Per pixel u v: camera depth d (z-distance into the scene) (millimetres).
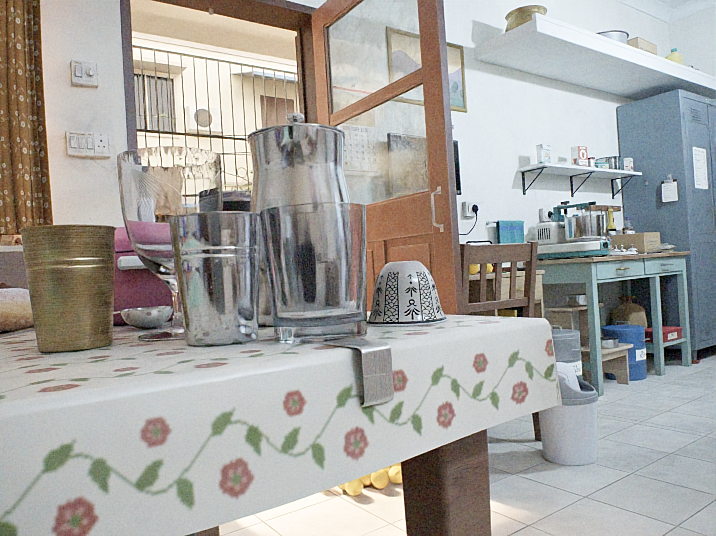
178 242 401
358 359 342
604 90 4151
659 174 4027
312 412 319
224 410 290
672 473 2002
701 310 3949
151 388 272
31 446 240
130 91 2204
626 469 2072
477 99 3375
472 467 448
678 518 1659
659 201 4037
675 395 3087
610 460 2175
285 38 4551
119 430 261
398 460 351
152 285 650
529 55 3351
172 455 273
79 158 2092
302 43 2854
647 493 1850
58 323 415
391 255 2267
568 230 3325
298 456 311
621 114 4236
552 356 452
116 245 637
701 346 3926
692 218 3921
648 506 1753
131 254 640
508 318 465
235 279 402
